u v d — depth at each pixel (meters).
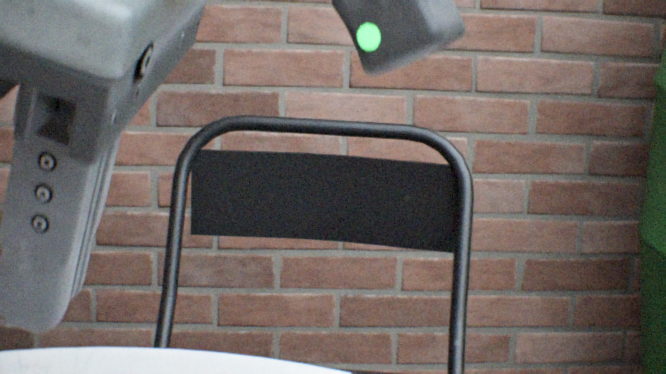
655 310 1.749
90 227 0.277
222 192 1.486
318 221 1.496
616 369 2.099
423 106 1.942
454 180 1.448
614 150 1.992
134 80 0.228
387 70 0.219
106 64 0.209
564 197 2.005
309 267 1.999
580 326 2.071
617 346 2.087
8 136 1.895
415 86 1.933
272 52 1.899
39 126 0.225
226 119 1.467
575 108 1.968
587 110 1.970
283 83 1.914
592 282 2.051
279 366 0.842
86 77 0.211
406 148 1.959
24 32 0.208
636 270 2.053
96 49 0.207
